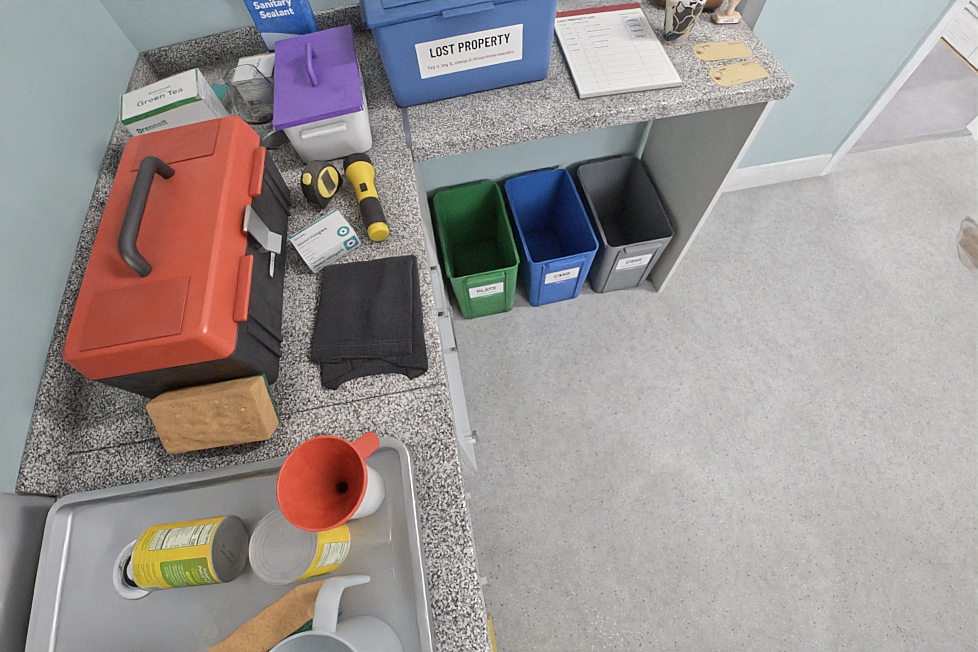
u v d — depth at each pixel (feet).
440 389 2.034
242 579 1.728
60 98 2.380
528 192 5.247
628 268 4.977
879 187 5.903
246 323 1.860
